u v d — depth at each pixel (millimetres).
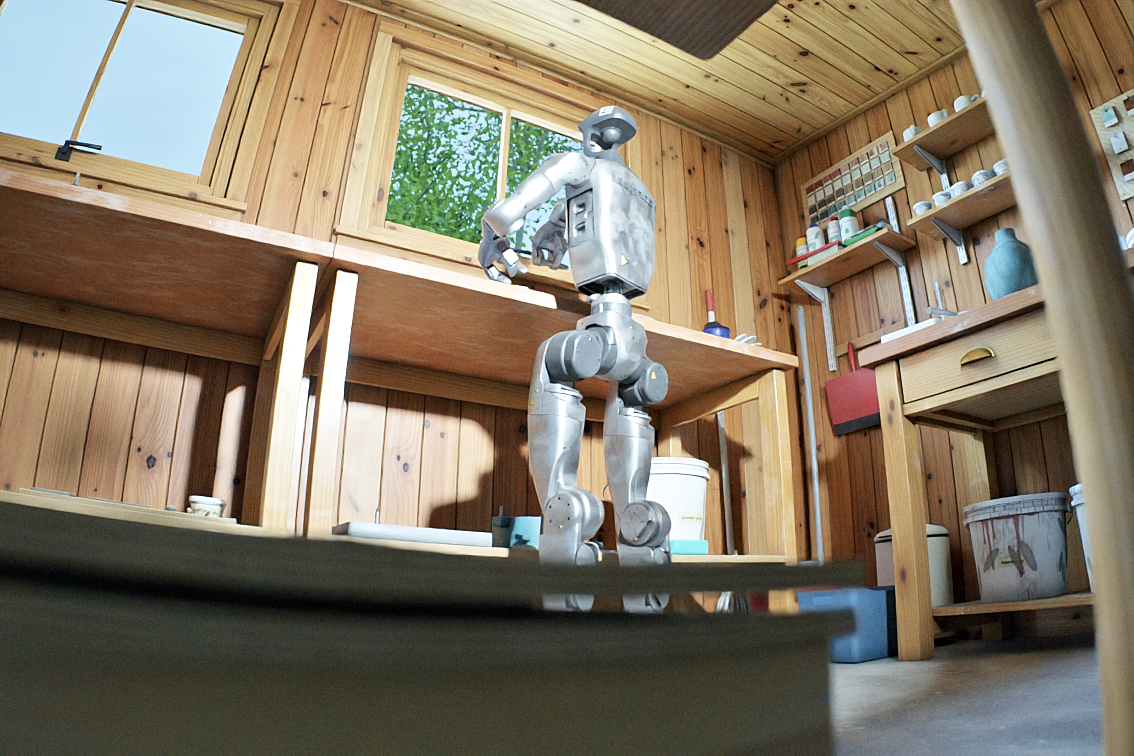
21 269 1324
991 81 339
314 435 1284
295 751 118
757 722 178
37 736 94
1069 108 308
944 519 2192
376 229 2107
